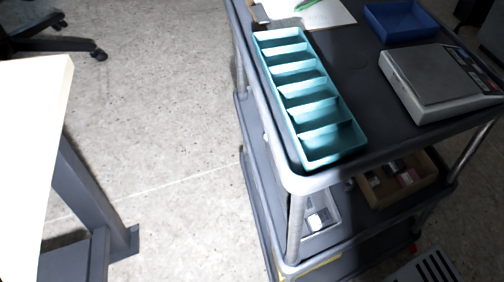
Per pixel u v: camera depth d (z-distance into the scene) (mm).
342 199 784
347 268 963
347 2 841
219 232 1098
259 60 600
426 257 970
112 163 1202
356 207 775
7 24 1623
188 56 1715
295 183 409
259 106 499
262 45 631
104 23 1776
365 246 1022
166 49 1721
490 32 2210
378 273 1103
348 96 576
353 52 680
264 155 831
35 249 412
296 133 488
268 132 463
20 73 581
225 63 1733
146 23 1848
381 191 818
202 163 1274
